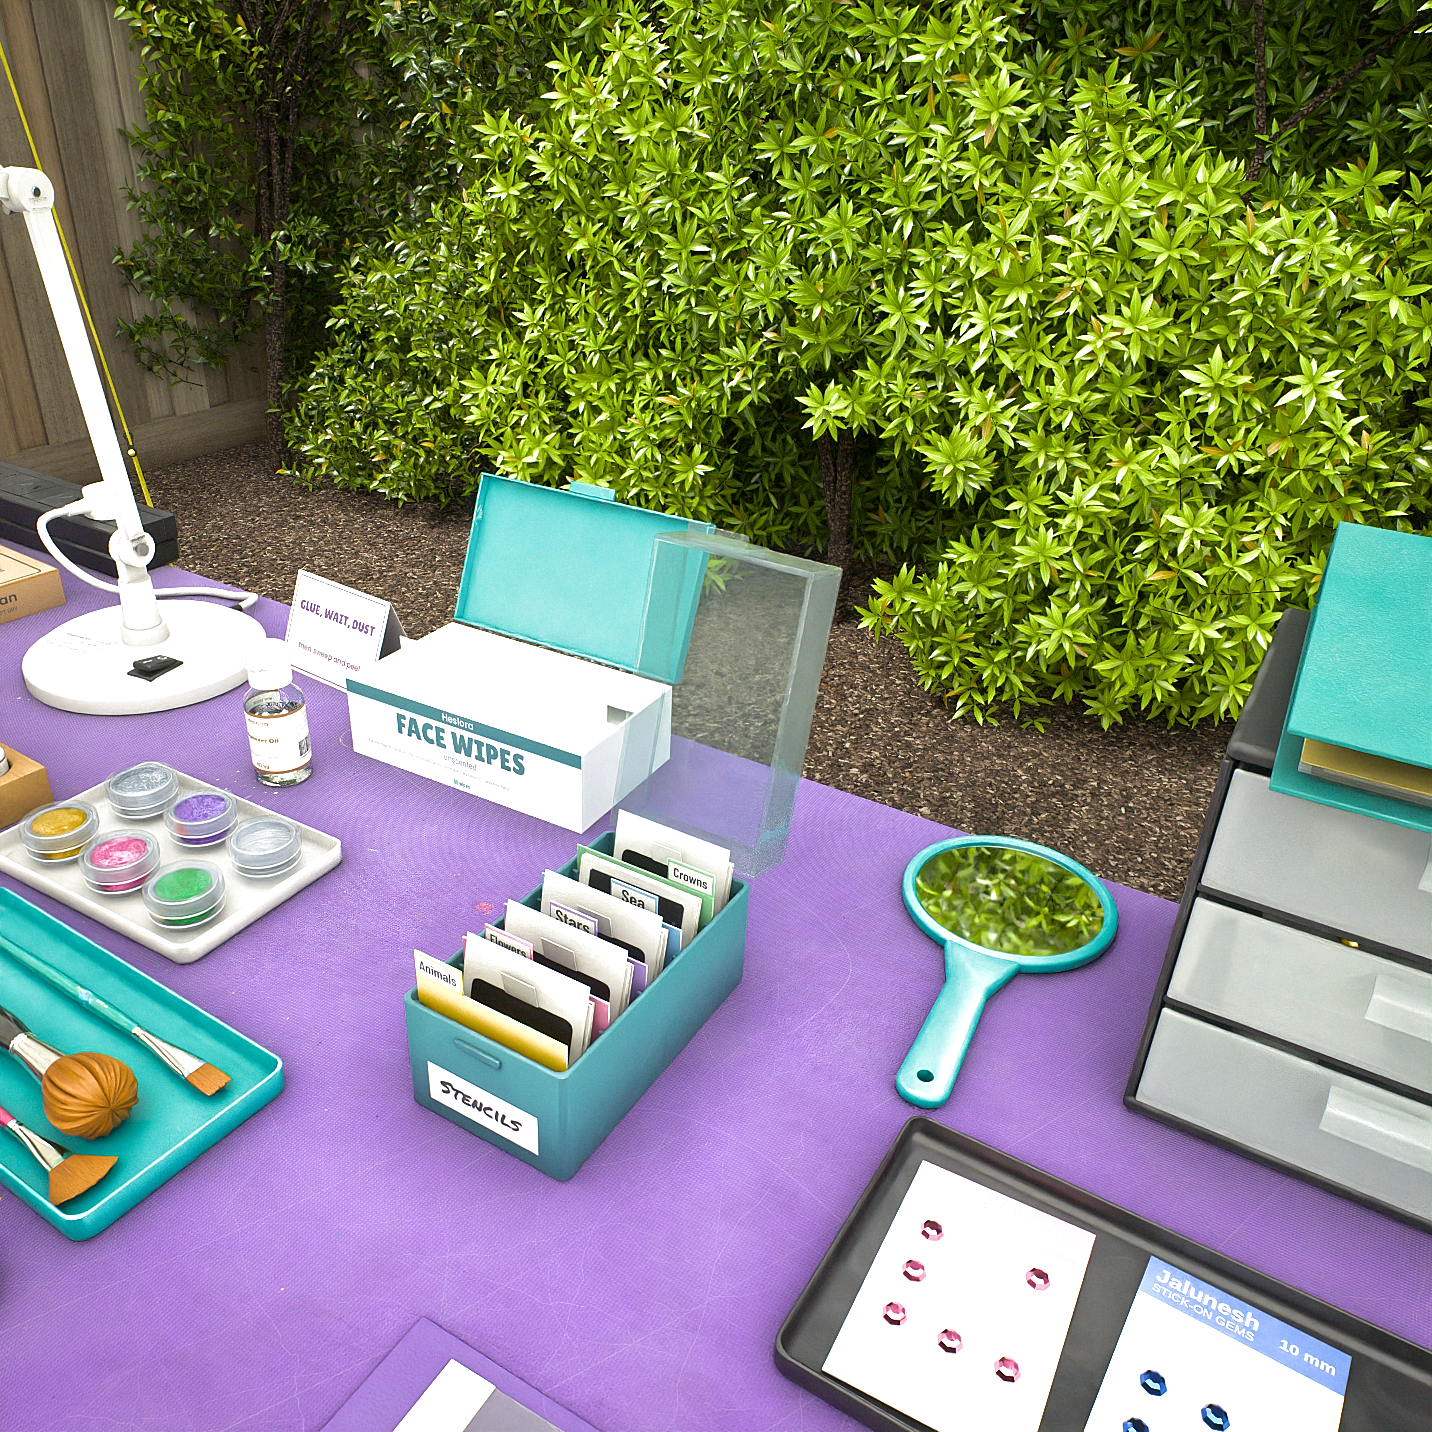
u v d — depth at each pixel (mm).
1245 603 2133
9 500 1080
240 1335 439
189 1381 423
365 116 3432
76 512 1028
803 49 2304
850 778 2223
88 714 835
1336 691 435
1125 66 2411
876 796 2174
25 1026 545
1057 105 2224
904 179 2178
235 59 3332
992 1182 513
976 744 2362
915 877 694
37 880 651
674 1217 492
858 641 2764
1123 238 1993
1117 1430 418
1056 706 2521
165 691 838
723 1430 416
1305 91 2246
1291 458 2000
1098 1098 561
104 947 622
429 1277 463
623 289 2676
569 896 562
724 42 2410
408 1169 507
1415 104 2044
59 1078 499
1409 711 424
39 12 2999
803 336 2254
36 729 814
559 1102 481
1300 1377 438
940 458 2109
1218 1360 443
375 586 2919
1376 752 405
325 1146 516
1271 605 2108
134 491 3455
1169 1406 426
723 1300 460
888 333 2296
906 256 2260
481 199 2741
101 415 800
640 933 545
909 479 2797
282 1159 509
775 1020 597
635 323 2667
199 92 3345
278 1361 431
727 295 2629
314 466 3731
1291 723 418
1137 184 1905
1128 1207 507
